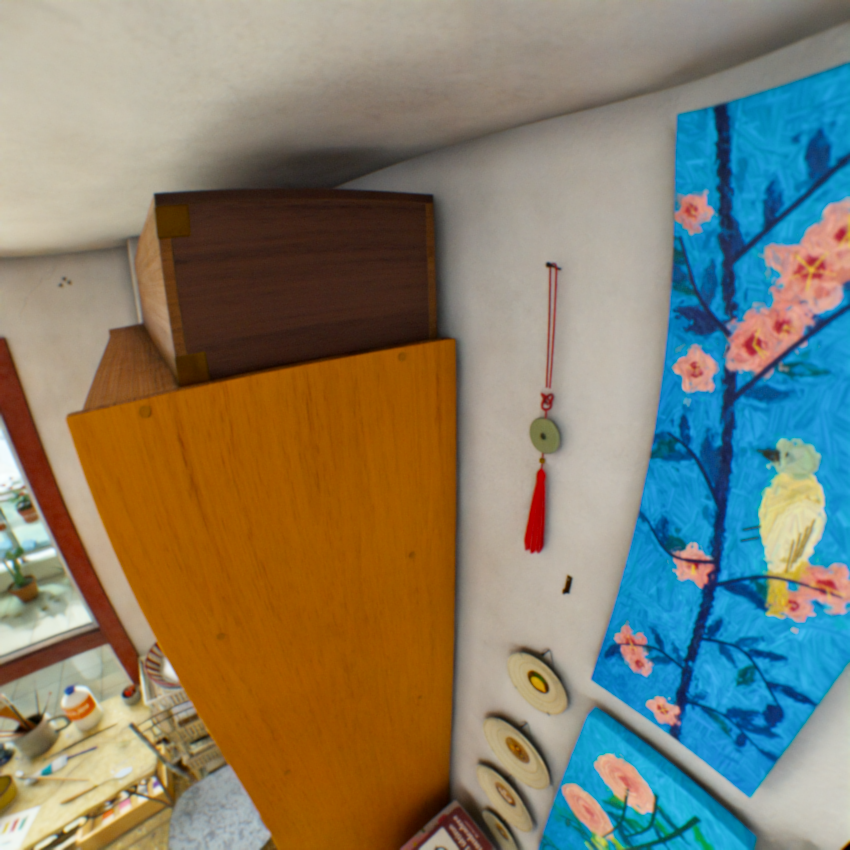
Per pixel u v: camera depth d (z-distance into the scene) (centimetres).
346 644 56.4
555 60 23.3
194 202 33.2
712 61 22.1
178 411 35.7
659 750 40.7
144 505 35.7
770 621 27.2
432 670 71.4
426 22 19.3
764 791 31.8
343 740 62.9
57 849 129.0
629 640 39.9
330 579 51.4
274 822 58.9
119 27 17.8
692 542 32.2
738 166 22.2
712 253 25.4
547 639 53.8
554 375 43.7
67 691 128.6
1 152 31.4
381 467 51.4
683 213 26.2
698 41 20.2
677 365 30.2
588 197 34.8
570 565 47.8
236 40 19.7
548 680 54.1
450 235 50.8
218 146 38.4
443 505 59.9
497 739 69.8
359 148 45.9
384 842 86.3
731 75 22.9
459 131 40.3
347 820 72.5
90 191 46.8
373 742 68.2
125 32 18.2
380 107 32.6
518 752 65.1
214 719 46.1
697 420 29.8
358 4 17.6
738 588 29.1
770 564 26.6
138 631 151.3
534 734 61.2
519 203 41.2
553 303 41.5
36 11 16.6
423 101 31.5
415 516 57.2
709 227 25.0
